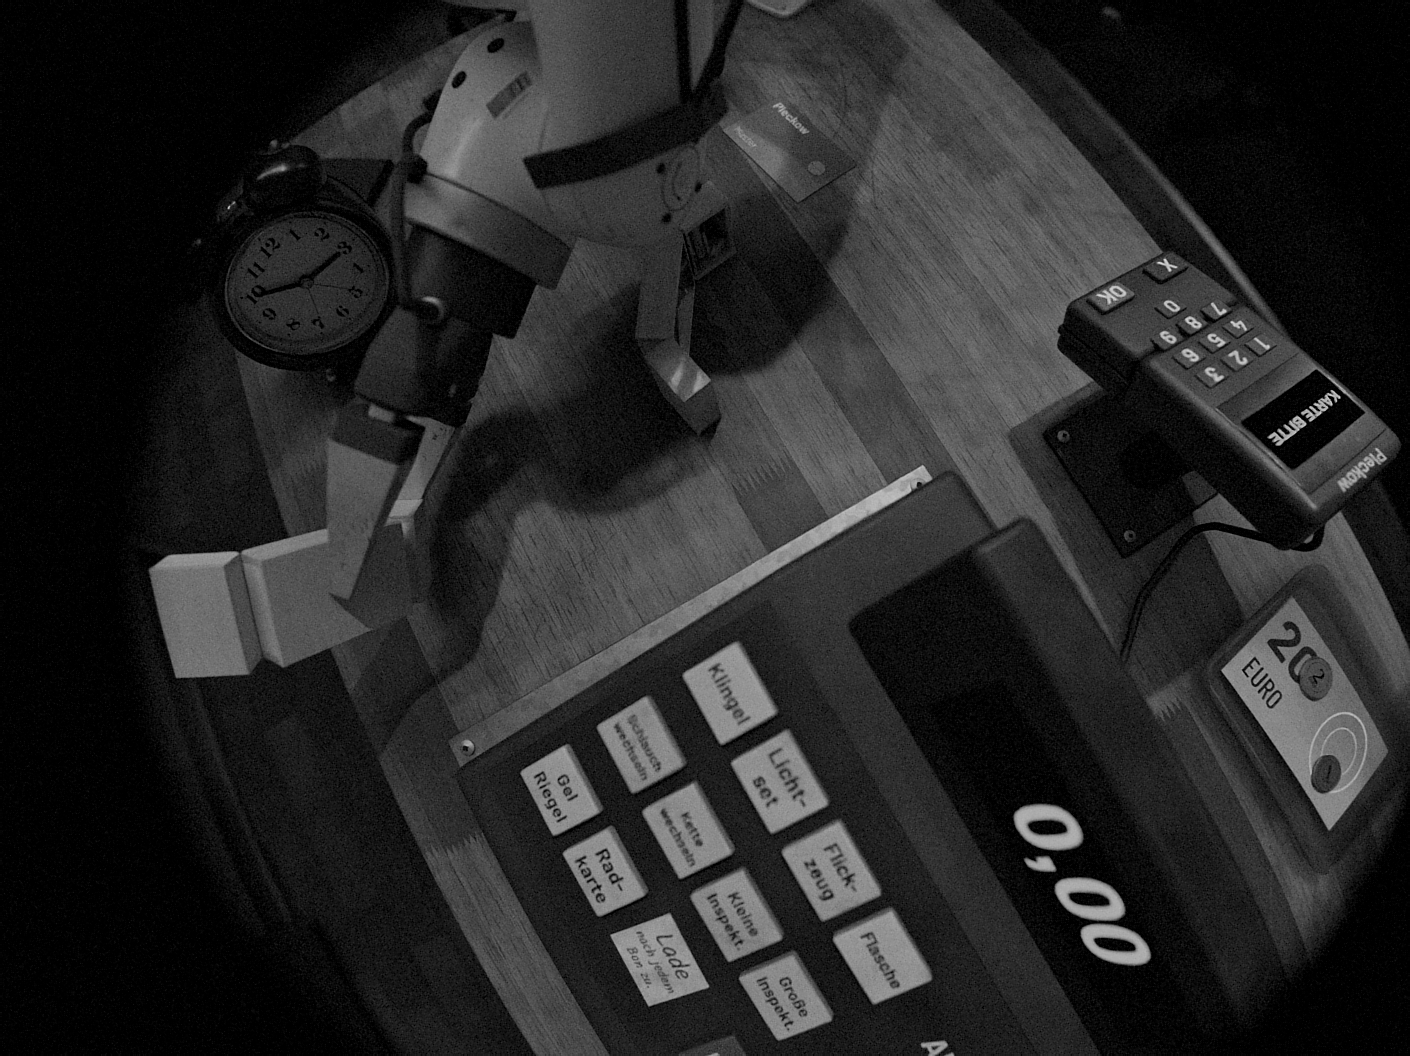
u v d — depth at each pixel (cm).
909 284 37.2
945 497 26.2
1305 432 22.5
